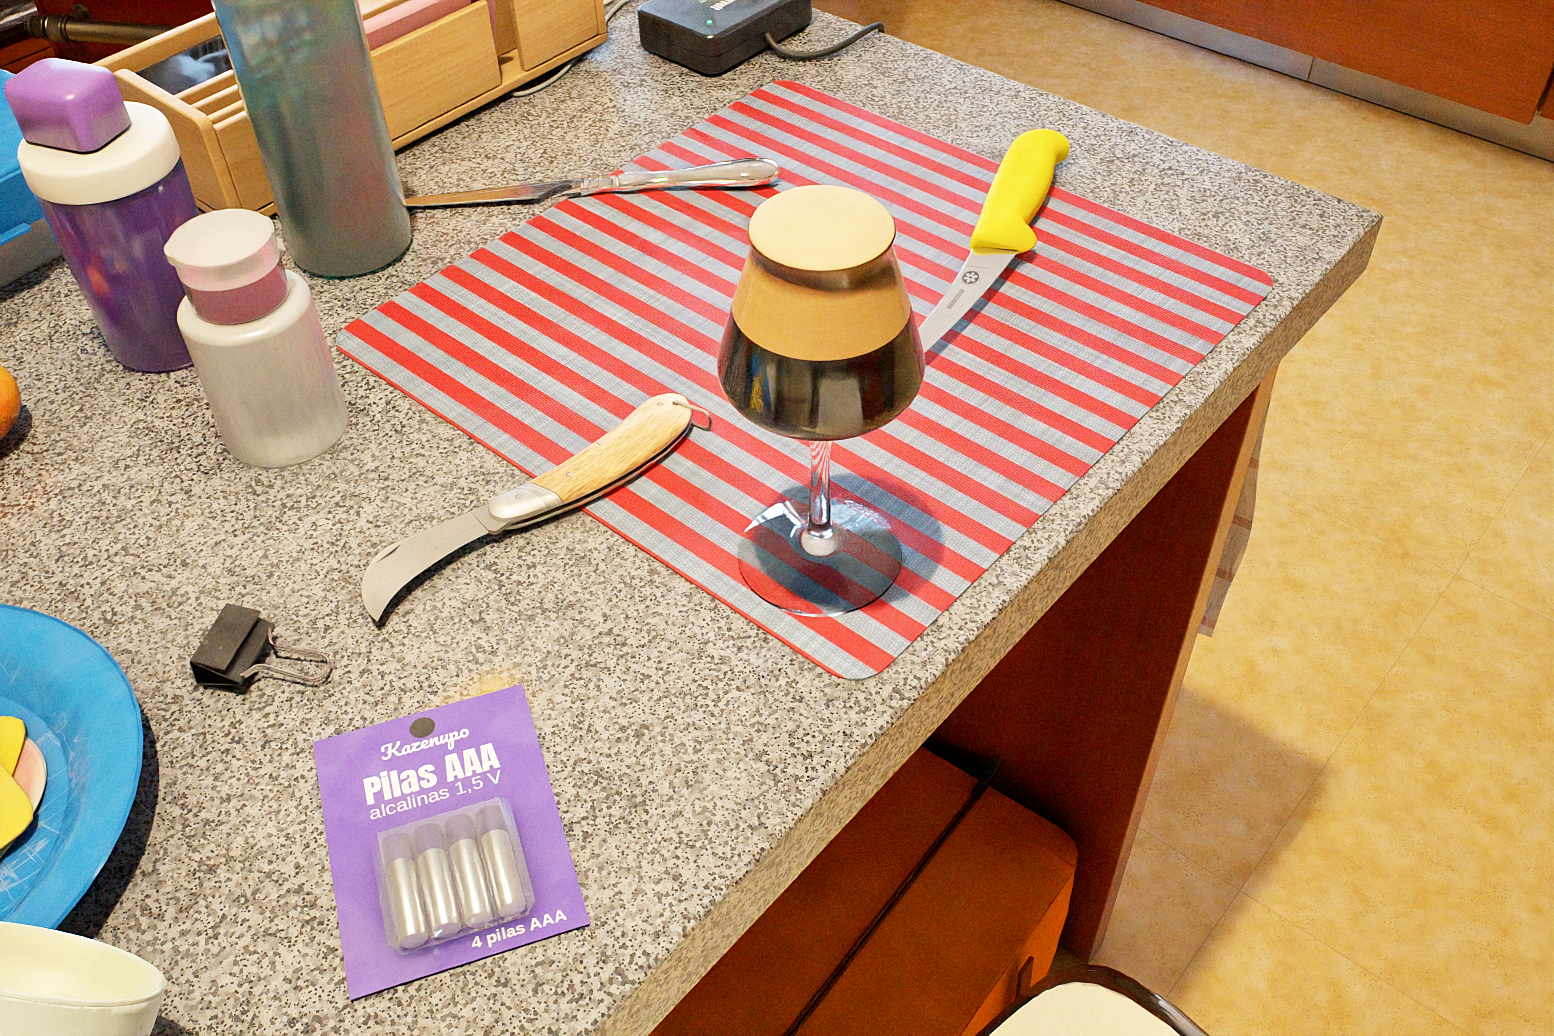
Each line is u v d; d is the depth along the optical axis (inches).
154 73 36.08
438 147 34.61
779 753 21.56
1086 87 108.10
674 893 19.87
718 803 20.93
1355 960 56.62
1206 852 60.29
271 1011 18.71
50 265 31.28
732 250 31.13
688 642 23.16
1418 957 56.66
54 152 25.53
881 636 23.13
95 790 20.40
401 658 23.02
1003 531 24.80
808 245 19.08
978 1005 46.20
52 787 21.08
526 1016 18.61
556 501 24.92
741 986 46.72
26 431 27.24
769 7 37.22
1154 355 28.25
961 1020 45.84
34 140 25.60
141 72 36.14
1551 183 97.45
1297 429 79.58
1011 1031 27.20
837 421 20.16
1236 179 32.96
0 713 22.10
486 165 33.97
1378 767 63.22
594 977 18.99
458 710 22.18
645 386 27.82
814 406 20.03
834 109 35.52
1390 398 81.37
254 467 26.39
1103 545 26.51
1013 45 113.22
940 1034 45.49
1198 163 33.49
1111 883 52.16
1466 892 58.69
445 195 32.74
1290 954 56.86
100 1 63.21
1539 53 92.31
